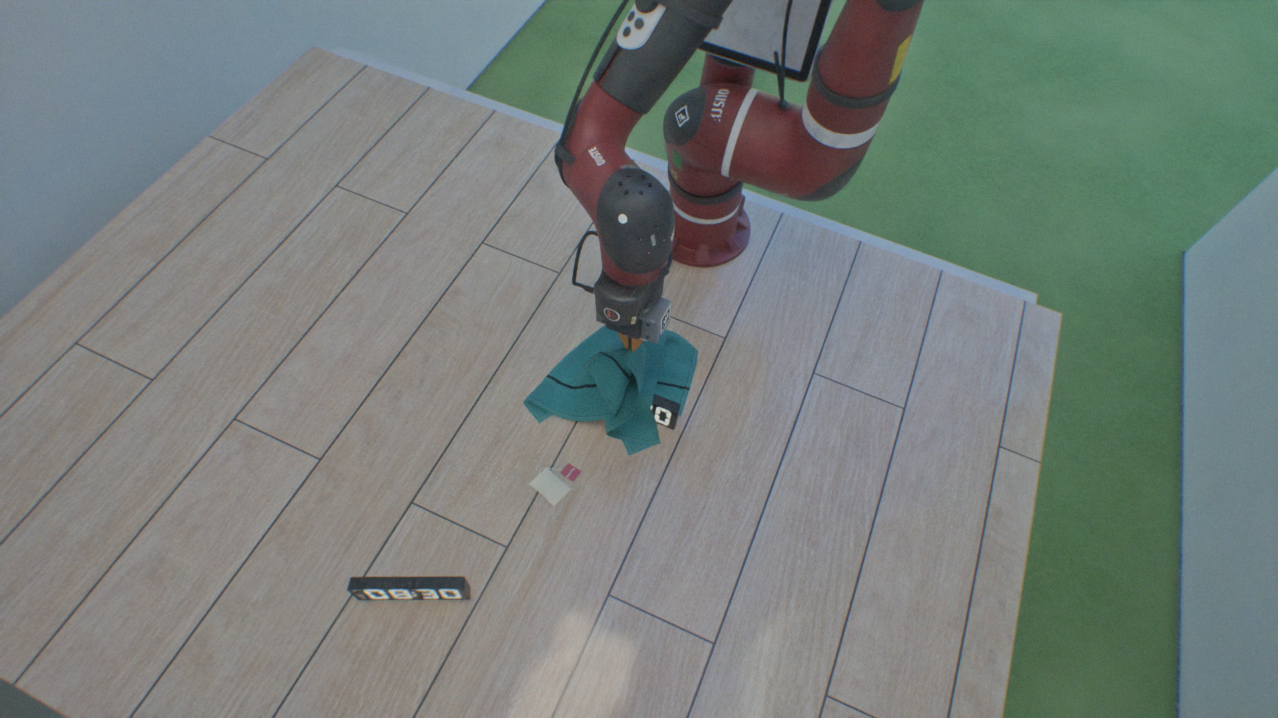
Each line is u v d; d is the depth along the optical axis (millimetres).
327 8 1985
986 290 1385
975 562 1099
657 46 808
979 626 1049
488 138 1515
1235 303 2210
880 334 1313
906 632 1038
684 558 1074
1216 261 2400
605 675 983
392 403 1177
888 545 1105
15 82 1316
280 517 1067
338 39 2072
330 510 1078
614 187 812
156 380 1171
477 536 1072
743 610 1040
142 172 1638
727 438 1183
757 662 1004
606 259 872
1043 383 1280
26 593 987
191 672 950
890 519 1127
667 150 1201
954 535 1120
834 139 945
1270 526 1731
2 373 1160
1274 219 2175
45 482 1071
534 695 964
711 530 1100
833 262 1396
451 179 1447
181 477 1089
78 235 1548
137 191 1644
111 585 1001
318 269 1309
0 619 967
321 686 952
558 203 1431
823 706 979
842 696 987
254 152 1452
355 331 1245
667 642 1010
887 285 1375
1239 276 2242
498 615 1015
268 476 1099
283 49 1893
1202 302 2390
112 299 1247
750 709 972
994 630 1047
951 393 1257
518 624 1010
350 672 964
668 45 808
